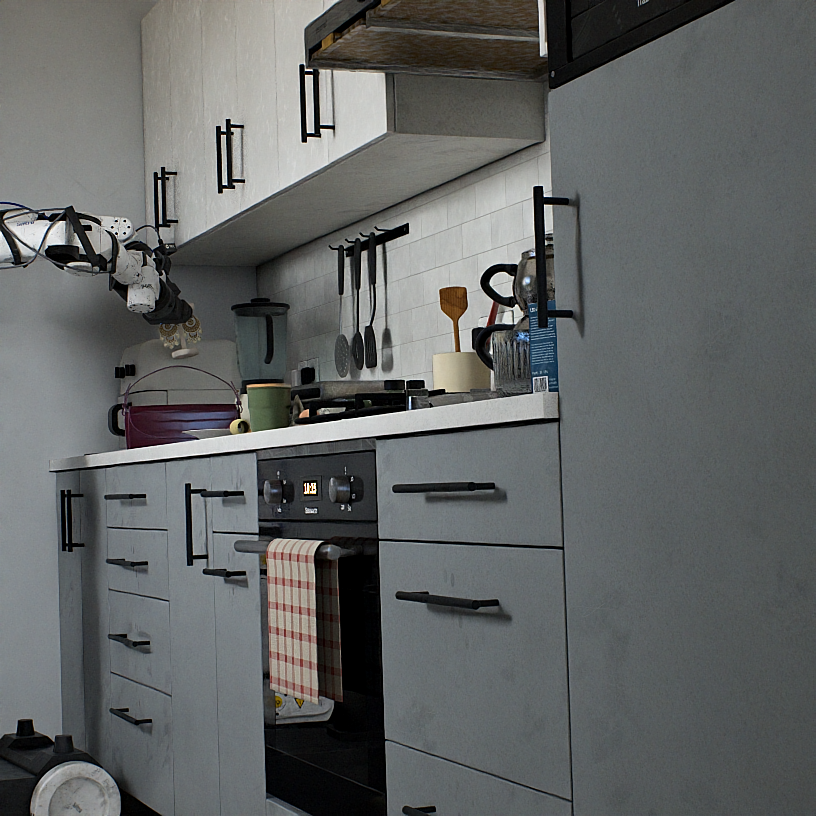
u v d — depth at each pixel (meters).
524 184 3.497
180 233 4.698
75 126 5.006
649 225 1.849
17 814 3.989
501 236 3.600
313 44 3.188
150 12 4.971
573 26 2.015
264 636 3.131
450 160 3.590
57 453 4.940
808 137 1.584
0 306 4.903
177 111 4.709
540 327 2.000
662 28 1.821
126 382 4.824
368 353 4.185
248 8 4.097
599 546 1.962
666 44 1.812
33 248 3.944
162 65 4.852
